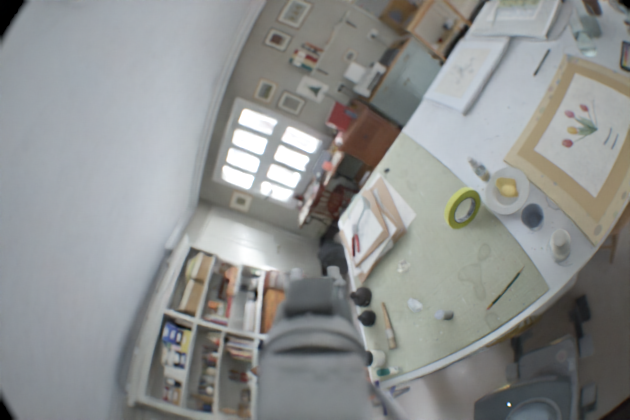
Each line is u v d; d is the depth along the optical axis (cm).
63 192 42.3
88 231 67.1
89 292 69.7
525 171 37.3
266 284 246.8
